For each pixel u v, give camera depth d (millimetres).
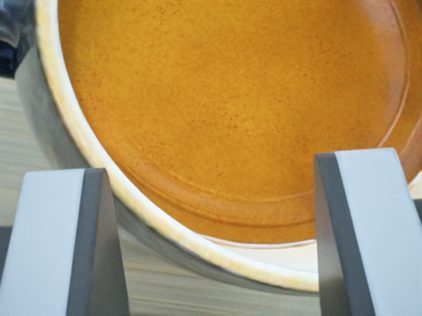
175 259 125
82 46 146
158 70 148
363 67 156
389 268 87
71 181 101
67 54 145
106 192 104
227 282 127
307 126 153
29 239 94
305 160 153
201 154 149
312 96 154
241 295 177
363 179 98
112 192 118
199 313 175
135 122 147
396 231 91
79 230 94
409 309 83
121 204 119
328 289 103
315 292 124
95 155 118
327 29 156
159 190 146
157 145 147
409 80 158
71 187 100
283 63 153
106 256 100
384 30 158
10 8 123
